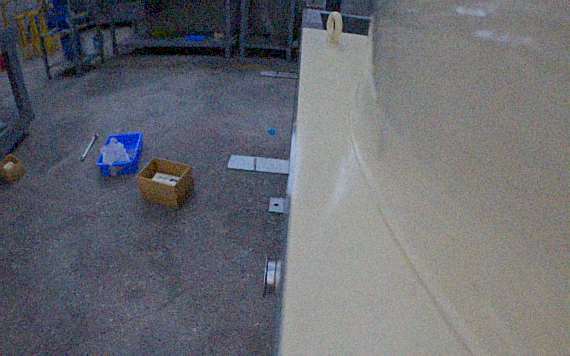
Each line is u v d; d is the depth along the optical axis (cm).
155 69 305.0
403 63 29.9
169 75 292.0
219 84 278.5
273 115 237.7
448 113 23.5
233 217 152.6
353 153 44.0
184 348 98.5
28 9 323.9
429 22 24.2
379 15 37.5
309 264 28.7
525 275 17.1
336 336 23.1
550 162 14.8
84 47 298.6
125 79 282.2
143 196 155.1
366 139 42.1
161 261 127.5
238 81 286.6
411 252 29.6
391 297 26.2
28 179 156.7
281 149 202.3
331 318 24.4
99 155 167.3
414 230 29.7
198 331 104.7
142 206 152.0
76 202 147.9
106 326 99.1
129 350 93.6
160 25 373.2
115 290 112.4
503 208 18.8
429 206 27.1
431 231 27.0
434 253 26.7
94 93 255.5
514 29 15.4
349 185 38.4
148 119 221.3
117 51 334.6
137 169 174.8
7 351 76.8
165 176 159.7
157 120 220.8
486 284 20.7
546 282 15.4
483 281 21.0
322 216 33.9
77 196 151.5
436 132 25.3
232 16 366.2
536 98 15.0
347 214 34.4
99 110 229.6
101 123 213.5
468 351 21.5
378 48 37.7
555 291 14.7
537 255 16.2
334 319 24.3
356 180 39.3
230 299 117.3
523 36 14.9
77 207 145.2
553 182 14.7
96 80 280.5
